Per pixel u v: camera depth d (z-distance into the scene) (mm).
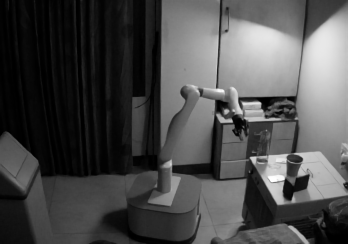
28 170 2143
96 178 3320
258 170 2445
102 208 2947
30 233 2114
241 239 1830
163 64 2987
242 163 3304
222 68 3072
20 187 1991
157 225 2530
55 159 3276
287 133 3272
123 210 2938
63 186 3183
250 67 3104
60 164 3279
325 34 2720
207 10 2860
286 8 2936
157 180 2623
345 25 2428
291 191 2129
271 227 1931
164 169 2559
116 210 2934
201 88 2461
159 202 2541
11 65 2830
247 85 3165
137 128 3387
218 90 2502
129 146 3283
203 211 2959
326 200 2172
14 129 3069
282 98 3296
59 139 3215
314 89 2971
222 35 2959
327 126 2790
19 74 2866
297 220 2212
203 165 3404
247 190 2663
